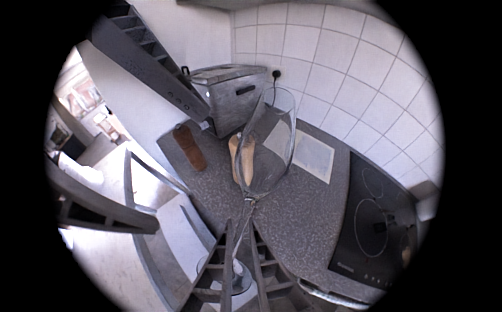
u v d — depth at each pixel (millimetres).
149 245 694
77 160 1277
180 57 330
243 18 309
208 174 330
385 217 179
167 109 428
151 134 416
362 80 227
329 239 193
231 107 355
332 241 188
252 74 333
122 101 243
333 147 410
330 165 347
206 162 338
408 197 185
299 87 430
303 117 520
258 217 250
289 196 284
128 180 290
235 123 425
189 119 534
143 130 373
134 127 331
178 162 356
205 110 67
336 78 295
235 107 370
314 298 390
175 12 178
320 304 326
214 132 387
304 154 382
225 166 350
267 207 267
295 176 325
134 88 259
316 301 362
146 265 131
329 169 336
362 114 299
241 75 299
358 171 317
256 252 53
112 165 295
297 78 406
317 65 312
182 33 262
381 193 240
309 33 238
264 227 233
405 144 187
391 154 258
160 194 1096
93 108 1567
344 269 126
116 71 172
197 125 495
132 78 233
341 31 164
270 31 311
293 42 300
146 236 749
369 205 224
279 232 223
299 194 286
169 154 379
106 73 146
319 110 436
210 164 354
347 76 260
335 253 161
